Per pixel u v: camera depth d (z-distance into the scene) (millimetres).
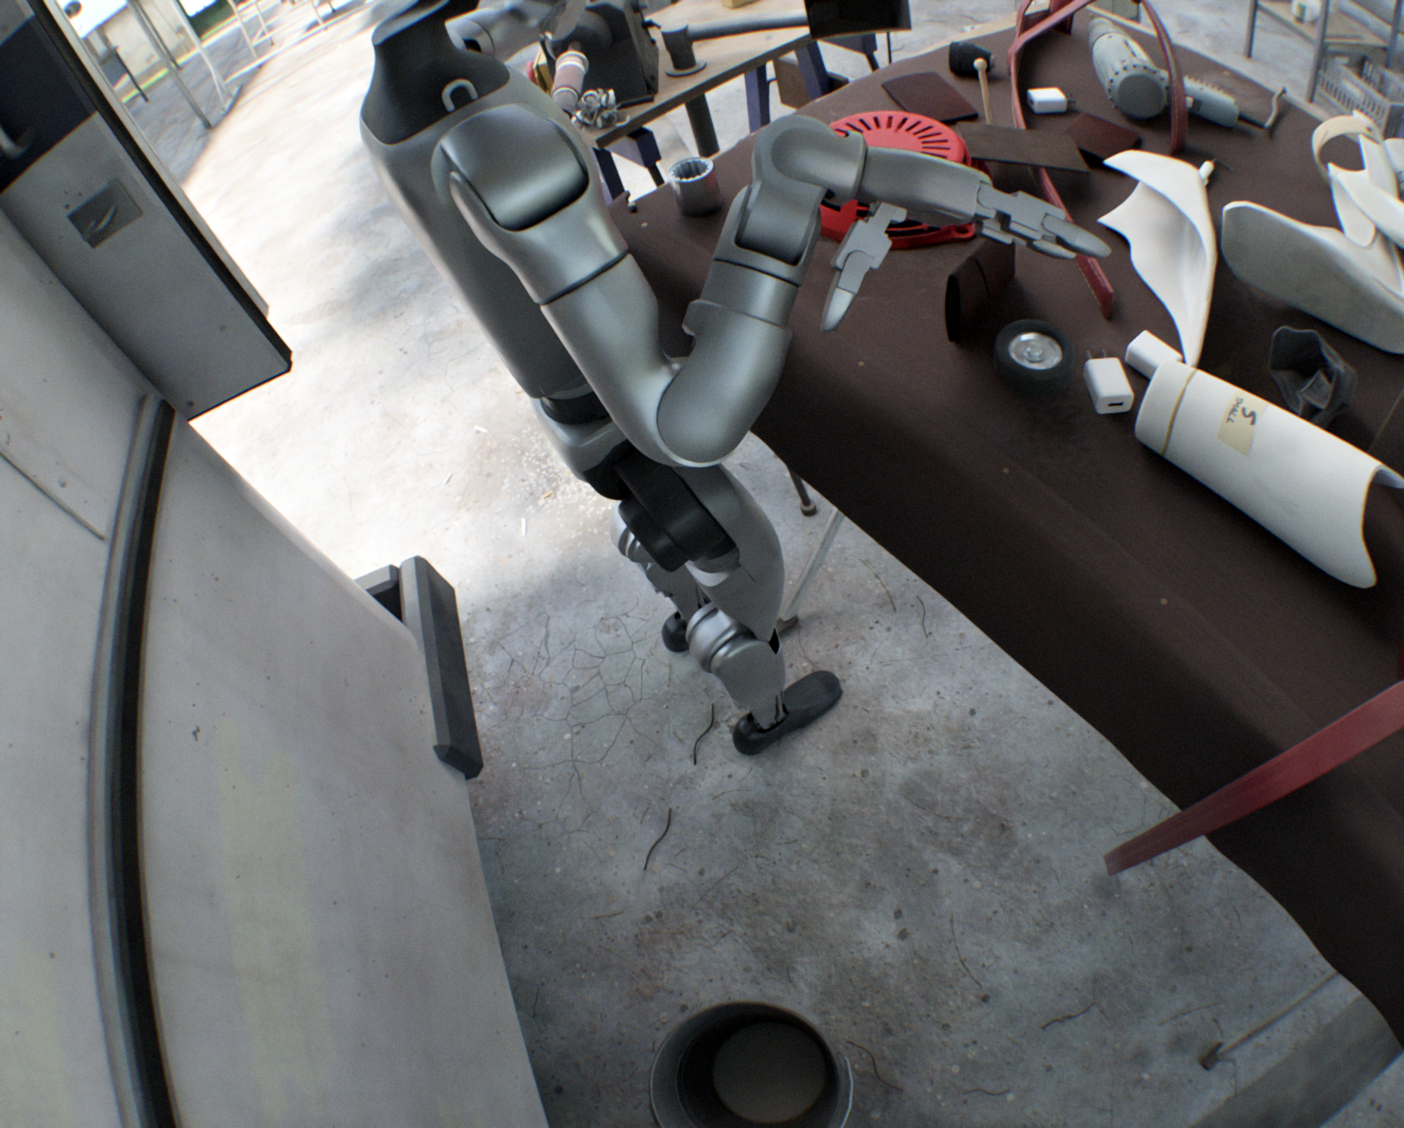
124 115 450
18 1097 220
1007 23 877
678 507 788
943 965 1144
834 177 471
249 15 5966
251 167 3242
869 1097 1064
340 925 607
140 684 459
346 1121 474
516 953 1292
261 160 3247
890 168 466
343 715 766
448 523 1773
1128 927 1095
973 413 577
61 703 389
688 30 1019
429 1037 652
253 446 2092
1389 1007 388
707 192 729
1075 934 1114
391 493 1860
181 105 4646
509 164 428
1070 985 1076
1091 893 1139
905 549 698
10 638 358
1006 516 534
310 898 584
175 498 589
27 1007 262
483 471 1823
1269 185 641
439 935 768
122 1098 284
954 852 1228
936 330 622
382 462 1919
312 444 2023
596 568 1630
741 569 888
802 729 1385
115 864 369
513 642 1590
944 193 460
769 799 1339
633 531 798
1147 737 535
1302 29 1801
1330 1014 902
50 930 307
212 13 5846
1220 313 575
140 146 476
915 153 462
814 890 1250
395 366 2089
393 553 1770
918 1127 1021
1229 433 452
